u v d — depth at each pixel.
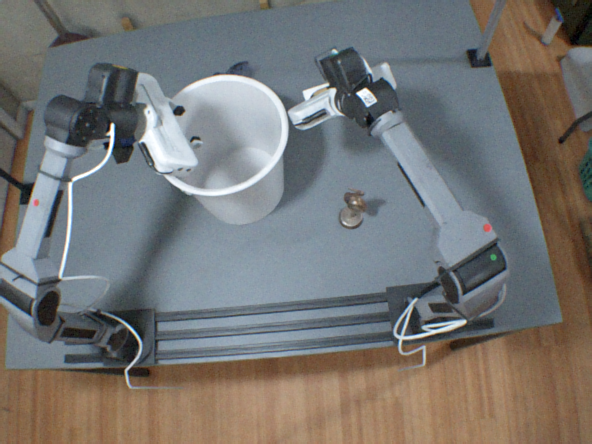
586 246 1.895
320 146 1.177
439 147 1.146
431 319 0.898
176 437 1.826
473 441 1.707
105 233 1.156
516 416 1.718
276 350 1.001
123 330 0.910
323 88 0.898
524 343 1.811
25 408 1.915
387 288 1.016
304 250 1.091
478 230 0.586
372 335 0.992
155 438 1.831
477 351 1.824
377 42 1.273
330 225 1.105
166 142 0.726
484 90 1.190
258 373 1.885
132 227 1.154
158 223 1.150
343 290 1.051
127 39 1.370
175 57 1.323
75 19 1.877
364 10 1.318
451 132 1.157
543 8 2.382
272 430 1.804
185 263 1.109
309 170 1.158
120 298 1.095
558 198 2.002
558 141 2.090
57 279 0.649
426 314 0.813
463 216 0.589
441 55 1.239
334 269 1.069
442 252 0.582
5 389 1.952
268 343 1.008
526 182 1.092
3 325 2.057
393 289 1.014
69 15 1.849
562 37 2.303
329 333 1.022
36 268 0.613
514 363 1.790
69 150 0.595
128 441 1.835
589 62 2.074
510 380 1.769
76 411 1.895
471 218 0.589
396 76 1.228
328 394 1.831
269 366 1.891
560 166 2.053
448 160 1.132
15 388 1.950
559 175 2.038
